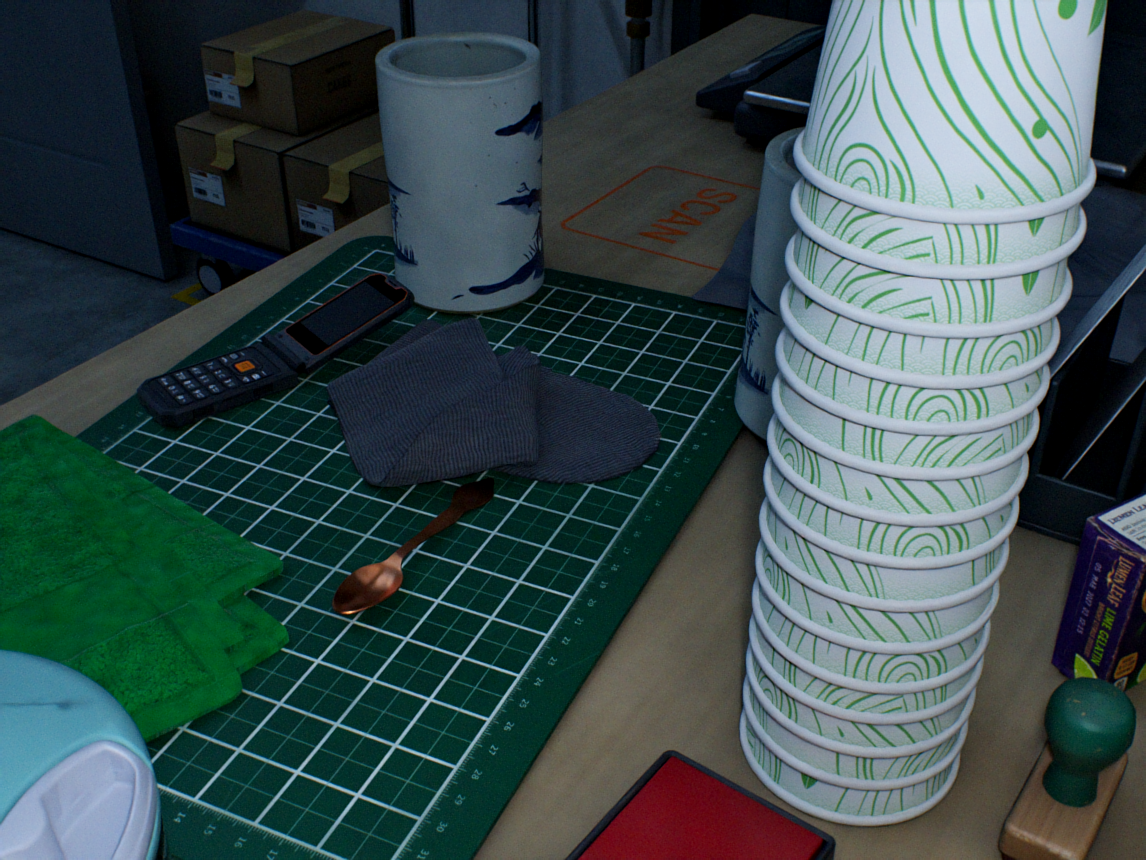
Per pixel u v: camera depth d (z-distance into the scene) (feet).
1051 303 1.134
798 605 1.341
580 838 1.441
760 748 1.507
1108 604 1.545
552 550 1.852
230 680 1.603
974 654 1.370
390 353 2.245
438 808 1.462
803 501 1.279
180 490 1.976
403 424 2.051
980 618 1.335
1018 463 1.254
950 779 1.494
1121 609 1.532
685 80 3.633
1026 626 1.732
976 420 1.157
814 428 1.226
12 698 1.028
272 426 2.126
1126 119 2.911
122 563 1.746
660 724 1.585
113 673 1.575
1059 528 1.877
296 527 1.898
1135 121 2.900
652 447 2.055
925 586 1.268
